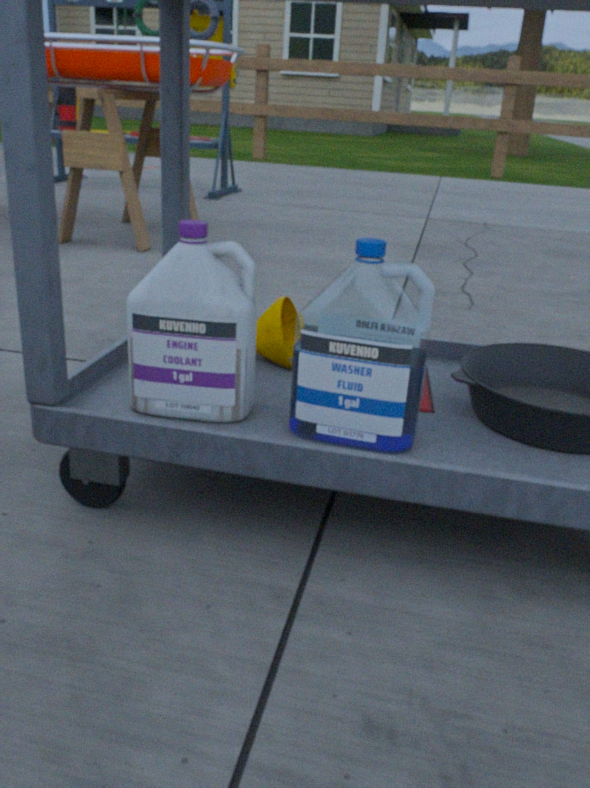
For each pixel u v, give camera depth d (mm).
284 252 3098
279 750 726
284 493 1203
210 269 1016
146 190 4779
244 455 959
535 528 1145
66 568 981
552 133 7051
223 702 780
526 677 840
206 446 967
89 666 817
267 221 3854
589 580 1024
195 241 1016
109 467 1077
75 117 4710
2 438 1329
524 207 5115
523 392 1261
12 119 863
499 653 875
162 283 1017
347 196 5101
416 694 806
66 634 862
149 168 6165
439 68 7060
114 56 2741
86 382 1166
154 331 1033
